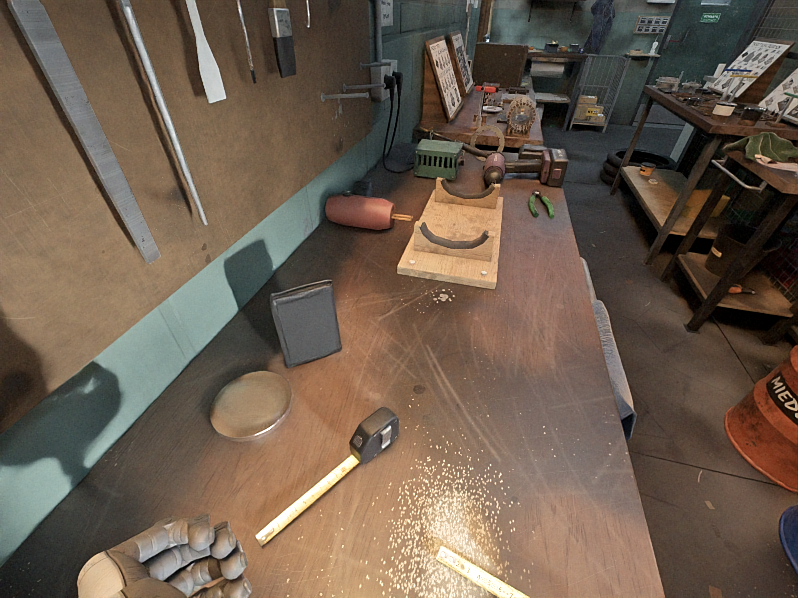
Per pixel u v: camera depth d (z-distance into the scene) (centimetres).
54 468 36.3
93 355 36.3
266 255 66.6
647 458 133.1
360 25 85.0
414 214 90.3
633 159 364.1
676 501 121.5
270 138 58.6
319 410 46.0
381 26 102.2
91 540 34.4
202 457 40.9
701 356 173.5
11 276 28.7
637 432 141.3
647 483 126.0
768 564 108.0
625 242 258.5
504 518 36.6
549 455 41.9
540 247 78.9
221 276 55.6
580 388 49.5
